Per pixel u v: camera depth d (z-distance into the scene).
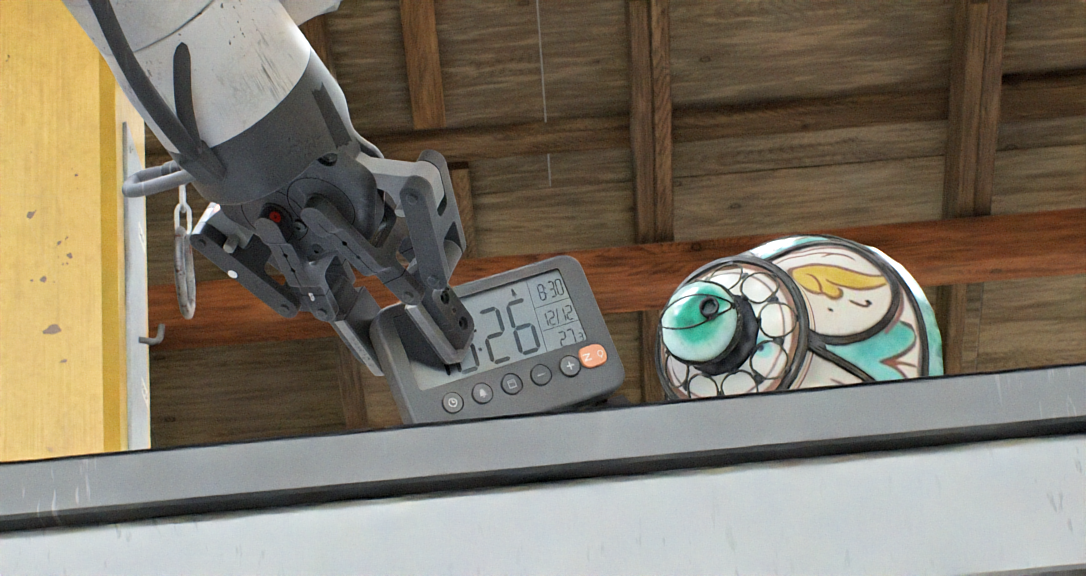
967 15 7.201
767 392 0.997
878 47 7.531
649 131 7.379
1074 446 0.992
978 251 7.584
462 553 0.986
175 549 0.992
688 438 0.990
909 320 1.300
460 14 7.356
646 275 7.582
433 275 1.226
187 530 0.995
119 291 2.396
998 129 7.772
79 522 0.998
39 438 2.320
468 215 7.817
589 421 0.994
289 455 0.994
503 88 7.548
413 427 0.997
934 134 7.770
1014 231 7.606
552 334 1.292
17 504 0.991
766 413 0.992
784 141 7.752
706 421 0.992
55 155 2.433
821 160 7.812
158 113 1.139
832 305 1.285
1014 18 7.490
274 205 1.230
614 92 7.584
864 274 1.308
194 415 8.384
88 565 0.991
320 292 1.261
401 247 1.251
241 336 7.637
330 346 8.212
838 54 7.540
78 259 2.390
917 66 7.588
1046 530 0.979
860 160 7.821
